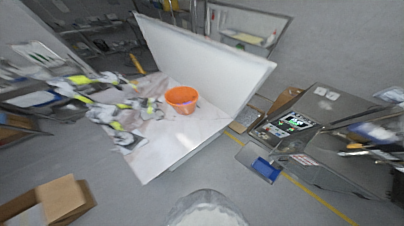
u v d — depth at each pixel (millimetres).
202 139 923
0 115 1373
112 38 3139
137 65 2368
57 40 1349
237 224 836
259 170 1467
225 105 999
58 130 1719
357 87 1288
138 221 1141
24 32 1176
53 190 963
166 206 1220
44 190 947
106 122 605
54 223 871
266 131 1374
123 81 924
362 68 1163
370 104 955
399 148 381
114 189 1296
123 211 1183
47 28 1243
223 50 575
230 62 623
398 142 377
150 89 1272
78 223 1118
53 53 1351
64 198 947
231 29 1378
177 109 920
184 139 917
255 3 1351
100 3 2555
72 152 1529
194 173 1425
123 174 1391
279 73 1754
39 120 1814
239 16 1222
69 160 1467
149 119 1024
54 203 908
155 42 1040
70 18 2455
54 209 883
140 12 3025
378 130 402
